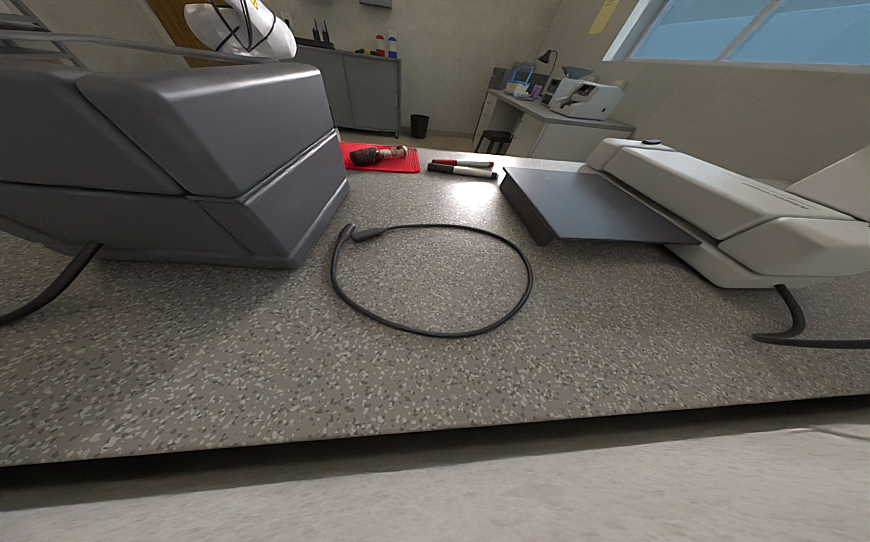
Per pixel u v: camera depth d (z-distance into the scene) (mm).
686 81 1131
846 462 101
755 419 191
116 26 1939
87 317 156
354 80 2321
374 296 195
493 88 2450
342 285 200
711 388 167
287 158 165
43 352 138
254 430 122
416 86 2675
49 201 126
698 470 101
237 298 180
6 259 183
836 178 484
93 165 105
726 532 62
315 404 133
